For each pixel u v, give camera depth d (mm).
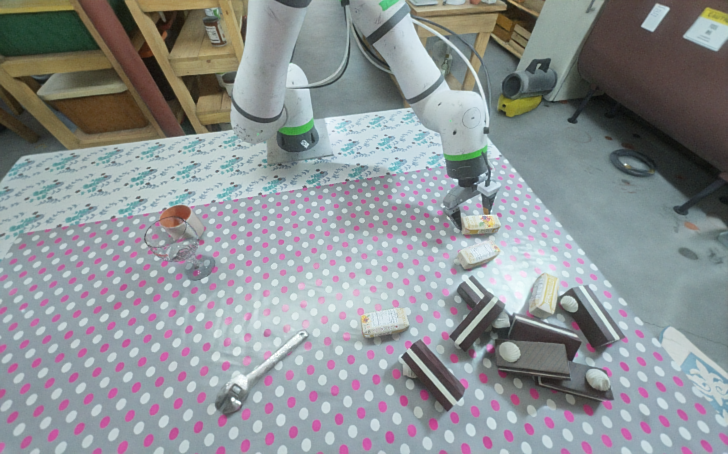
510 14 3425
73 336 612
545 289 635
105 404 536
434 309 653
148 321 633
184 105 1503
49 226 796
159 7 1197
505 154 2263
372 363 582
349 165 963
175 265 721
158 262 726
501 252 750
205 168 950
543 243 769
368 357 589
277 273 708
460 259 716
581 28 2262
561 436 510
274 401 540
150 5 1186
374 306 657
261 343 605
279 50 566
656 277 1596
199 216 820
